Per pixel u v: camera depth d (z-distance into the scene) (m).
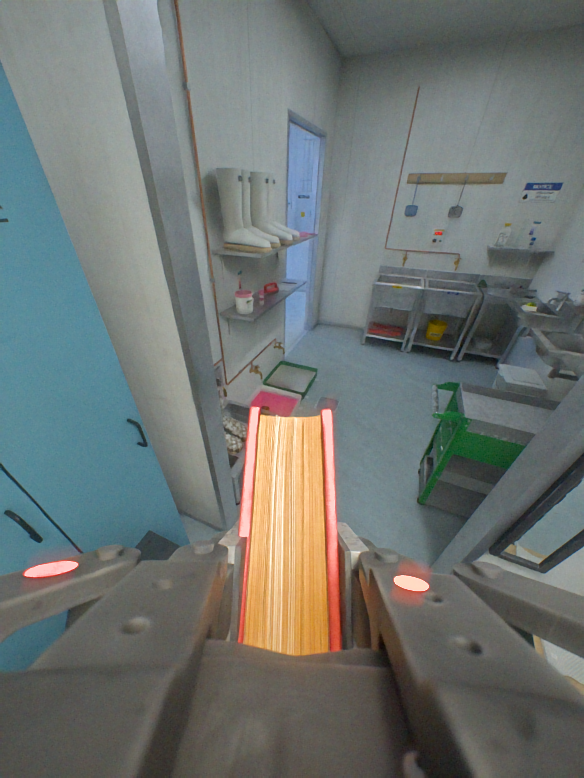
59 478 0.646
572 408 0.602
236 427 1.774
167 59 1.095
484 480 1.466
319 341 3.744
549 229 2.757
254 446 0.091
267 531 0.083
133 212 0.699
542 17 2.029
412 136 2.780
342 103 2.849
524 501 0.705
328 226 3.510
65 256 0.547
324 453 0.089
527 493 0.689
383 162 2.972
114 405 0.736
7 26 0.576
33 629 0.678
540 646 0.906
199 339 0.919
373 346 3.638
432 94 2.579
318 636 0.071
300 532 0.082
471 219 2.944
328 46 2.358
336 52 2.536
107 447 0.748
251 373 2.527
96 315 0.633
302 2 1.849
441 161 2.795
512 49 2.279
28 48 0.584
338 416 2.488
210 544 0.063
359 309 3.924
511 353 3.062
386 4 1.911
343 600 0.069
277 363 3.094
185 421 1.134
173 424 1.184
